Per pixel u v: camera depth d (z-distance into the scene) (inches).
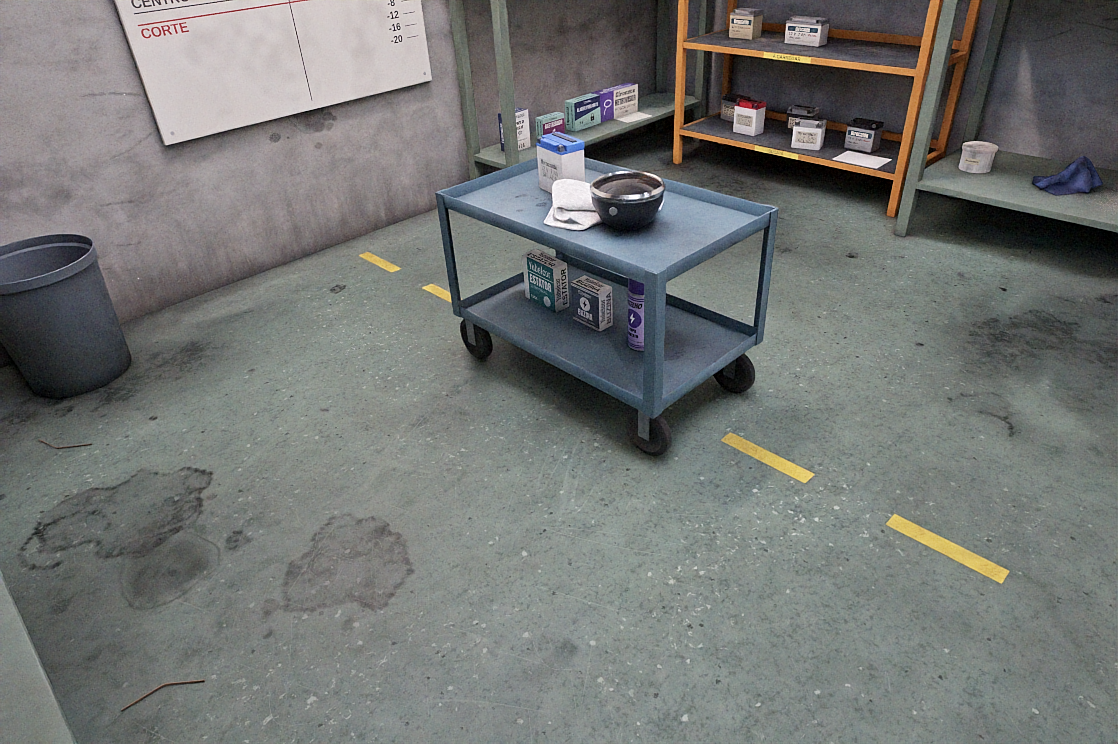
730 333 72.78
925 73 97.74
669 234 63.44
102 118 83.81
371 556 58.79
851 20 116.35
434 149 116.55
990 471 63.24
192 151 91.76
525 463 67.18
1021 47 101.83
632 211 61.42
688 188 69.90
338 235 110.28
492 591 55.29
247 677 50.27
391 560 58.34
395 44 104.46
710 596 53.90
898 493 61.62
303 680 49.86
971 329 82.14
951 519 58.92
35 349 76.08
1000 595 52.68
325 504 64.04
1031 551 55.83
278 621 54.00
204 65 88.34
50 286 73.56
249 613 54.74
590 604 53.85
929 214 108.87
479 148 118.24
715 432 69.48
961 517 59.04
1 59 75.75
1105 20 94.21
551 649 50.88
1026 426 67.91
